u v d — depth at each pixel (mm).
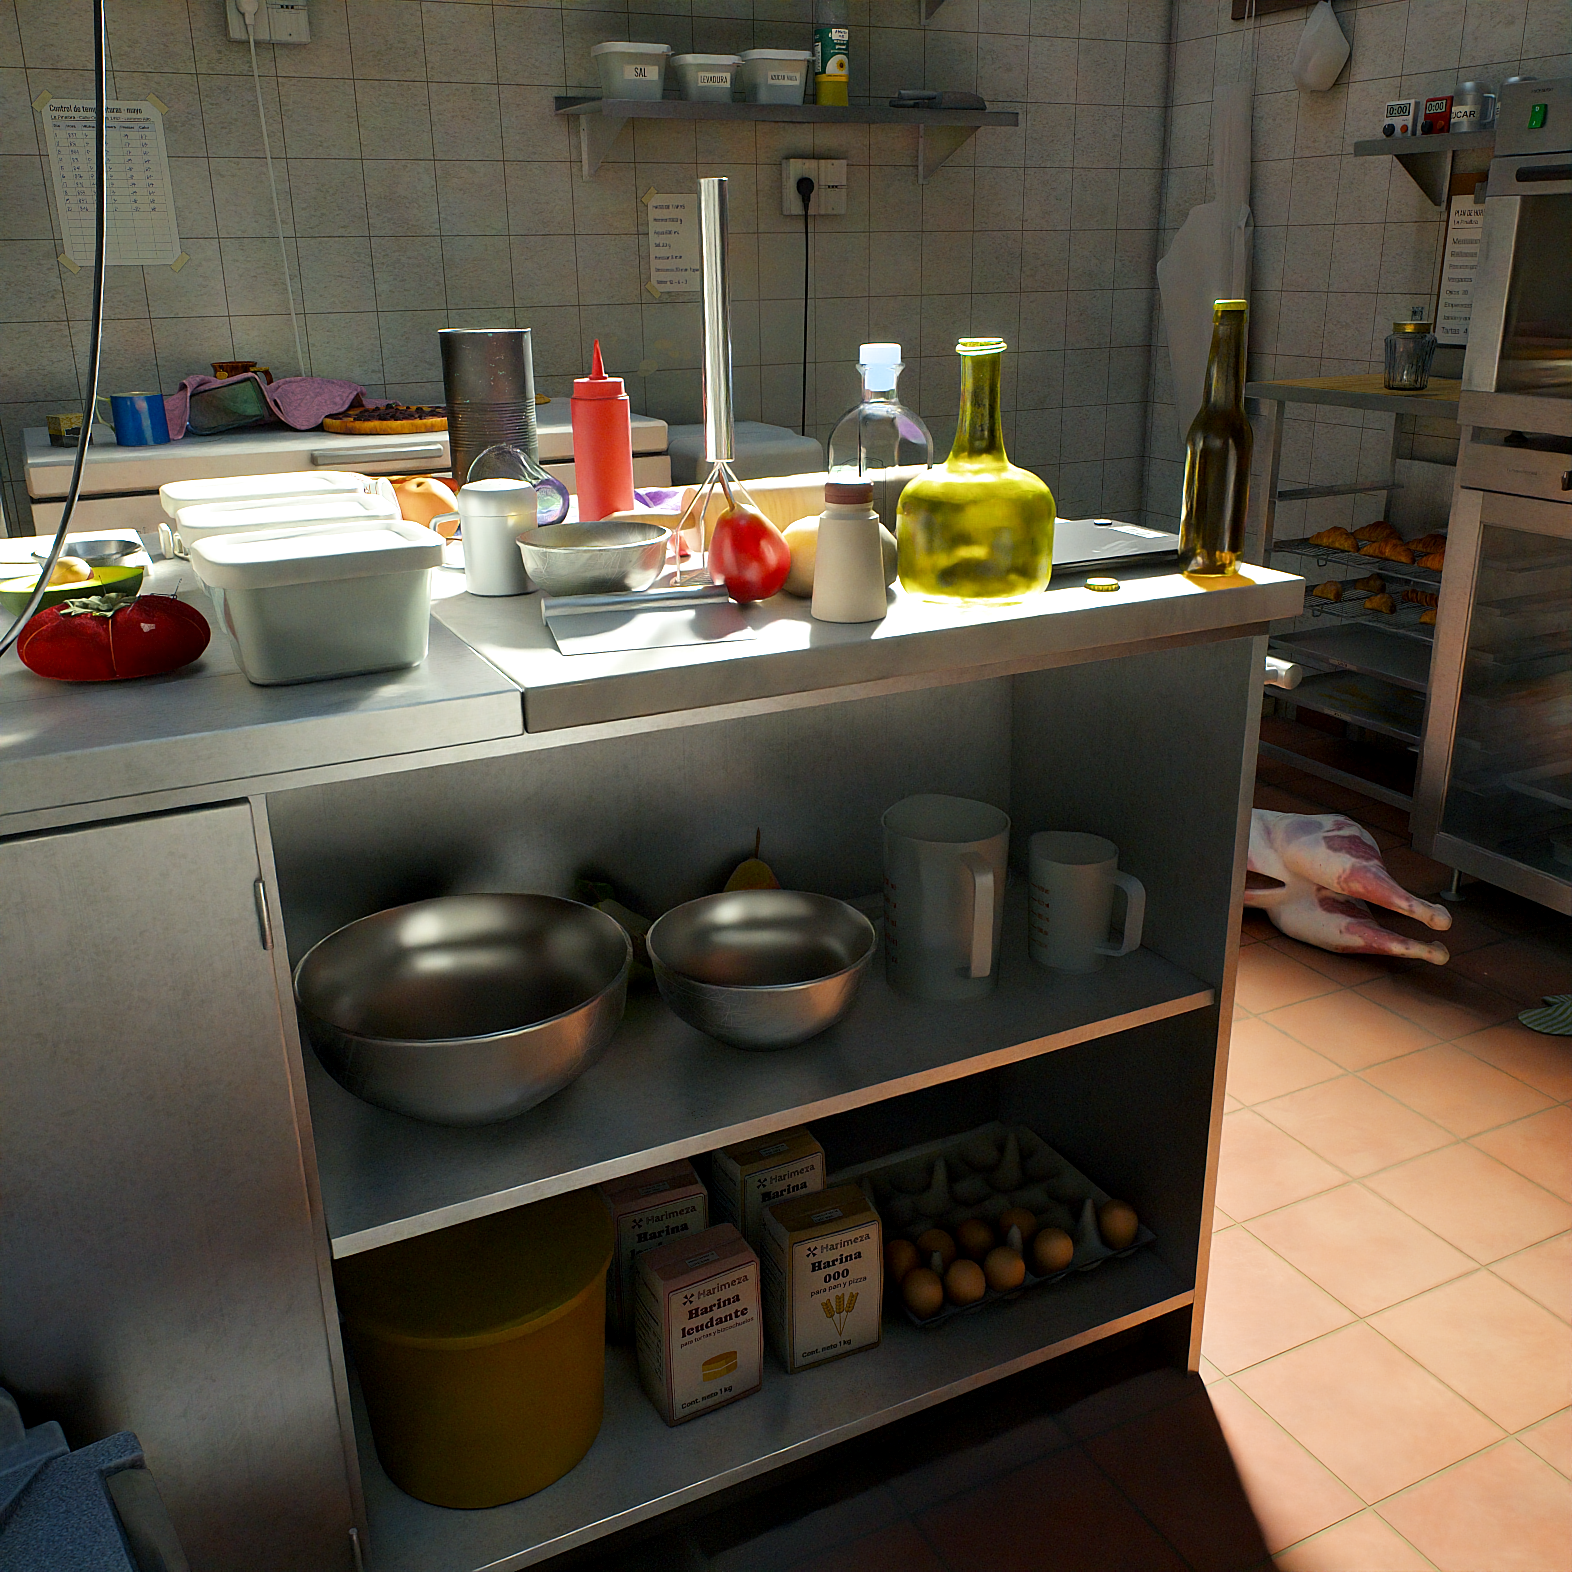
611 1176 1209
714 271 1233
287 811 1366
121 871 957
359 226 3109
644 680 1062
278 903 1031
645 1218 1474
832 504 1170
